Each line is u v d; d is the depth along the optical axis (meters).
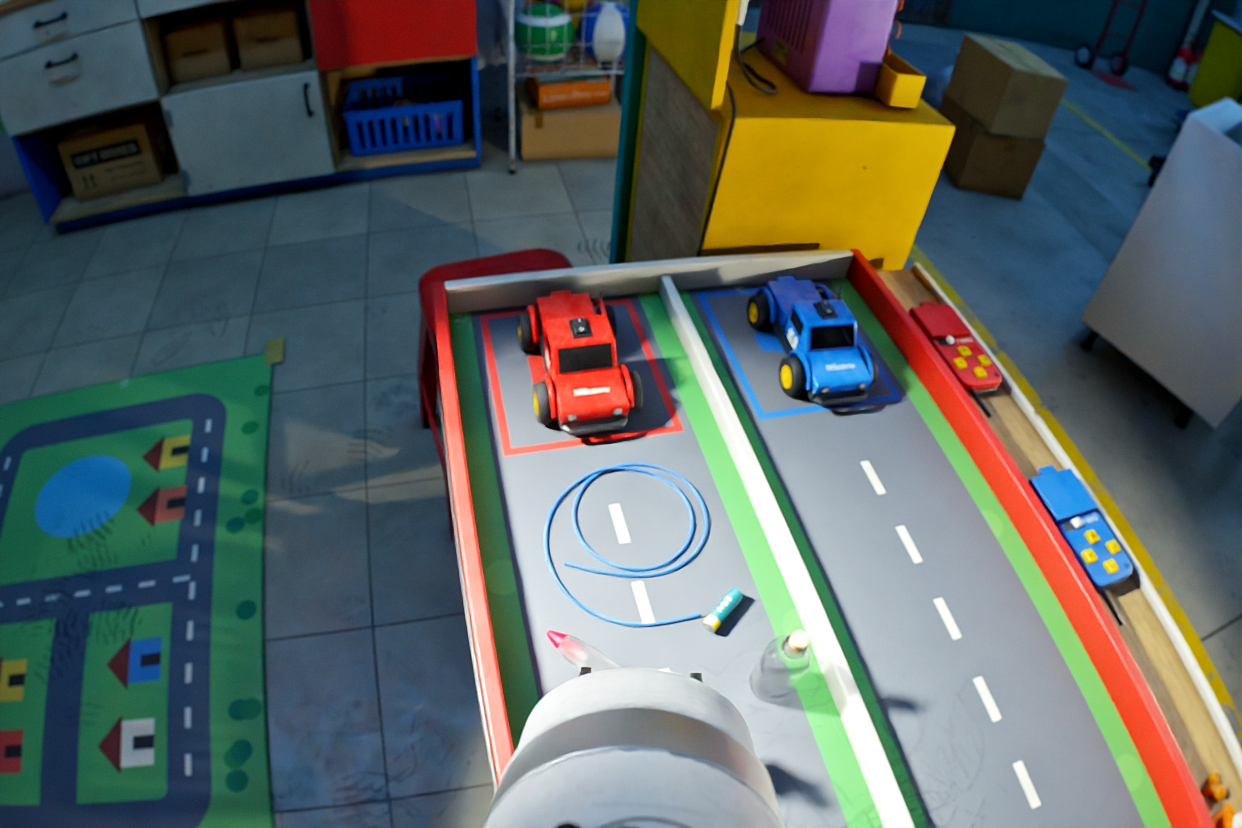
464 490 0.680
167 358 1.682
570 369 0.779
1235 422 1.844
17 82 1.571
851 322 0.839
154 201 2.067
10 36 1.457
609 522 0.721
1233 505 1.605
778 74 0.971
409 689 1.190
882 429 0.835
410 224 2.131
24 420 1.496
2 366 1.621
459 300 0.903
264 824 0.994
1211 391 1.620
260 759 1.066
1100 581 0.672
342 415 1.598
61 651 1.129
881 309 0.961
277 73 1.914
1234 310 1.478
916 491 0.775
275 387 1.641
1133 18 4.569
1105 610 0.628
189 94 1.830
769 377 0.880
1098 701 0.606
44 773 0.966
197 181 2.052
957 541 0.732
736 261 0.967
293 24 1.868
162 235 2.053
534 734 0.175
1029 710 0.601
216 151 1.999
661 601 0.666
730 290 0.992
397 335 1.789
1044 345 1.984
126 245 2.013
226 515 1.384
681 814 0.127
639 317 0.937
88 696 1.082
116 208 2.034
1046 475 0.762
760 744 0.577
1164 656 0.640
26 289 1.850
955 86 2.536
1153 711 0.552
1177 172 1.469
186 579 1.275
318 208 2.176
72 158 1.917
